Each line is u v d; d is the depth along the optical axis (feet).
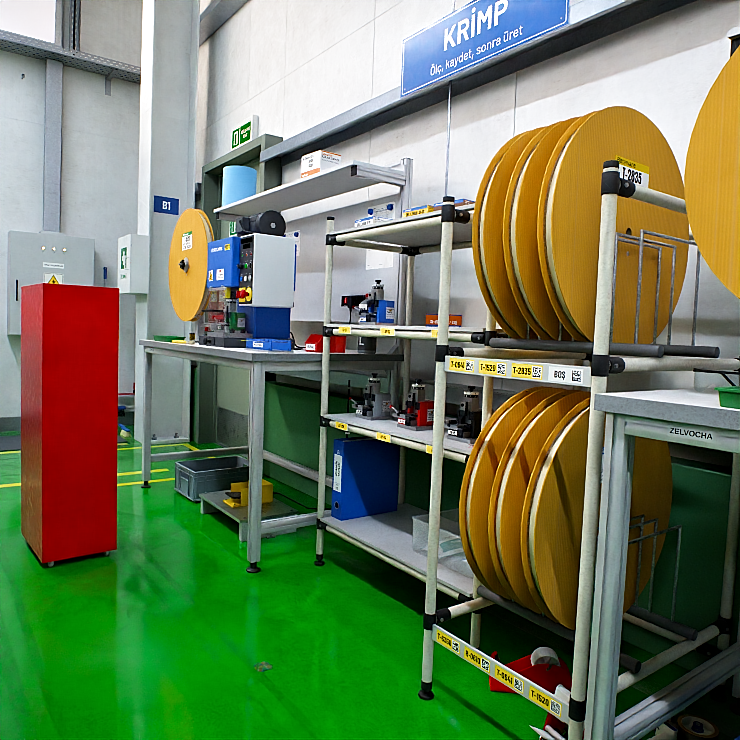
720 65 5.920
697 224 3.664
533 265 4.745
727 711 5.176
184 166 16.238
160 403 16.316
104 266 18.020
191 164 16.040
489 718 5.006
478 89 8.540
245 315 9.721
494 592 5.433
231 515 9.148
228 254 9.103
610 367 3.916
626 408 3.556
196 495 10.774
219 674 5.502
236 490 9.935
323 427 8.062
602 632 3.783
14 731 4.589
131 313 18.572
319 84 11.956
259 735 4.689
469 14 7.929
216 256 9.475
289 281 8.979
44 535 7.592
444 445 6.170
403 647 6.110
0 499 10.506
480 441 5.185
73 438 7.737
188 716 4.882
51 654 5.697
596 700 3.815
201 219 10.184
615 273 4.539
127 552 8.344
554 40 7.476
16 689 5.122
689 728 4.712
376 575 7.905
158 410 16.298
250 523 7.821
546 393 5.468
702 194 3.637
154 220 15.883
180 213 16.268
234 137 14.857
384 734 4.760
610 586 3.720
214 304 16.173
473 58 7.879
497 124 8.263
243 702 5.101
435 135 9.264
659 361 4.281
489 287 5.066
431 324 7.349
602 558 3.764
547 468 4.593
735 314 5.840
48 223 16.773
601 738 3.766
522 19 7.226
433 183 9.308
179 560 8.142
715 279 5.988
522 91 7.912
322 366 8.041
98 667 5.521
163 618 6.512
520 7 7.248
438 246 8.258
